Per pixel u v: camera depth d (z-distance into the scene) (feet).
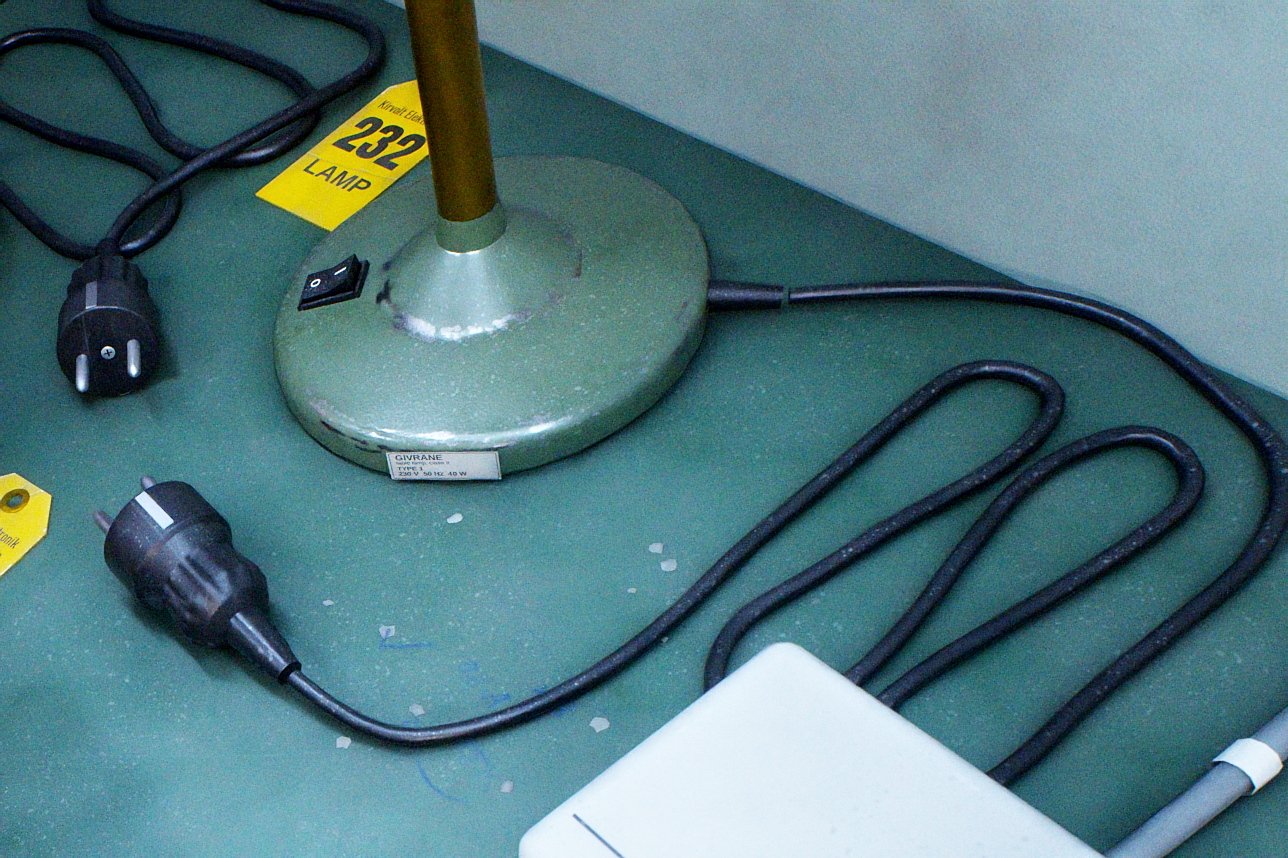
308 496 1.495
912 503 1.258
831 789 0.833
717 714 0.883
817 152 1.481
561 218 1.486
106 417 1.665
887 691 1.154
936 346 1.340
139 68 2.050
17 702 1.471
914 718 1.151
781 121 1.496
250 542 1.486
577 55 1.703
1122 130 1.186
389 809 1.262
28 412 1.716
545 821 0.885
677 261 1.425
